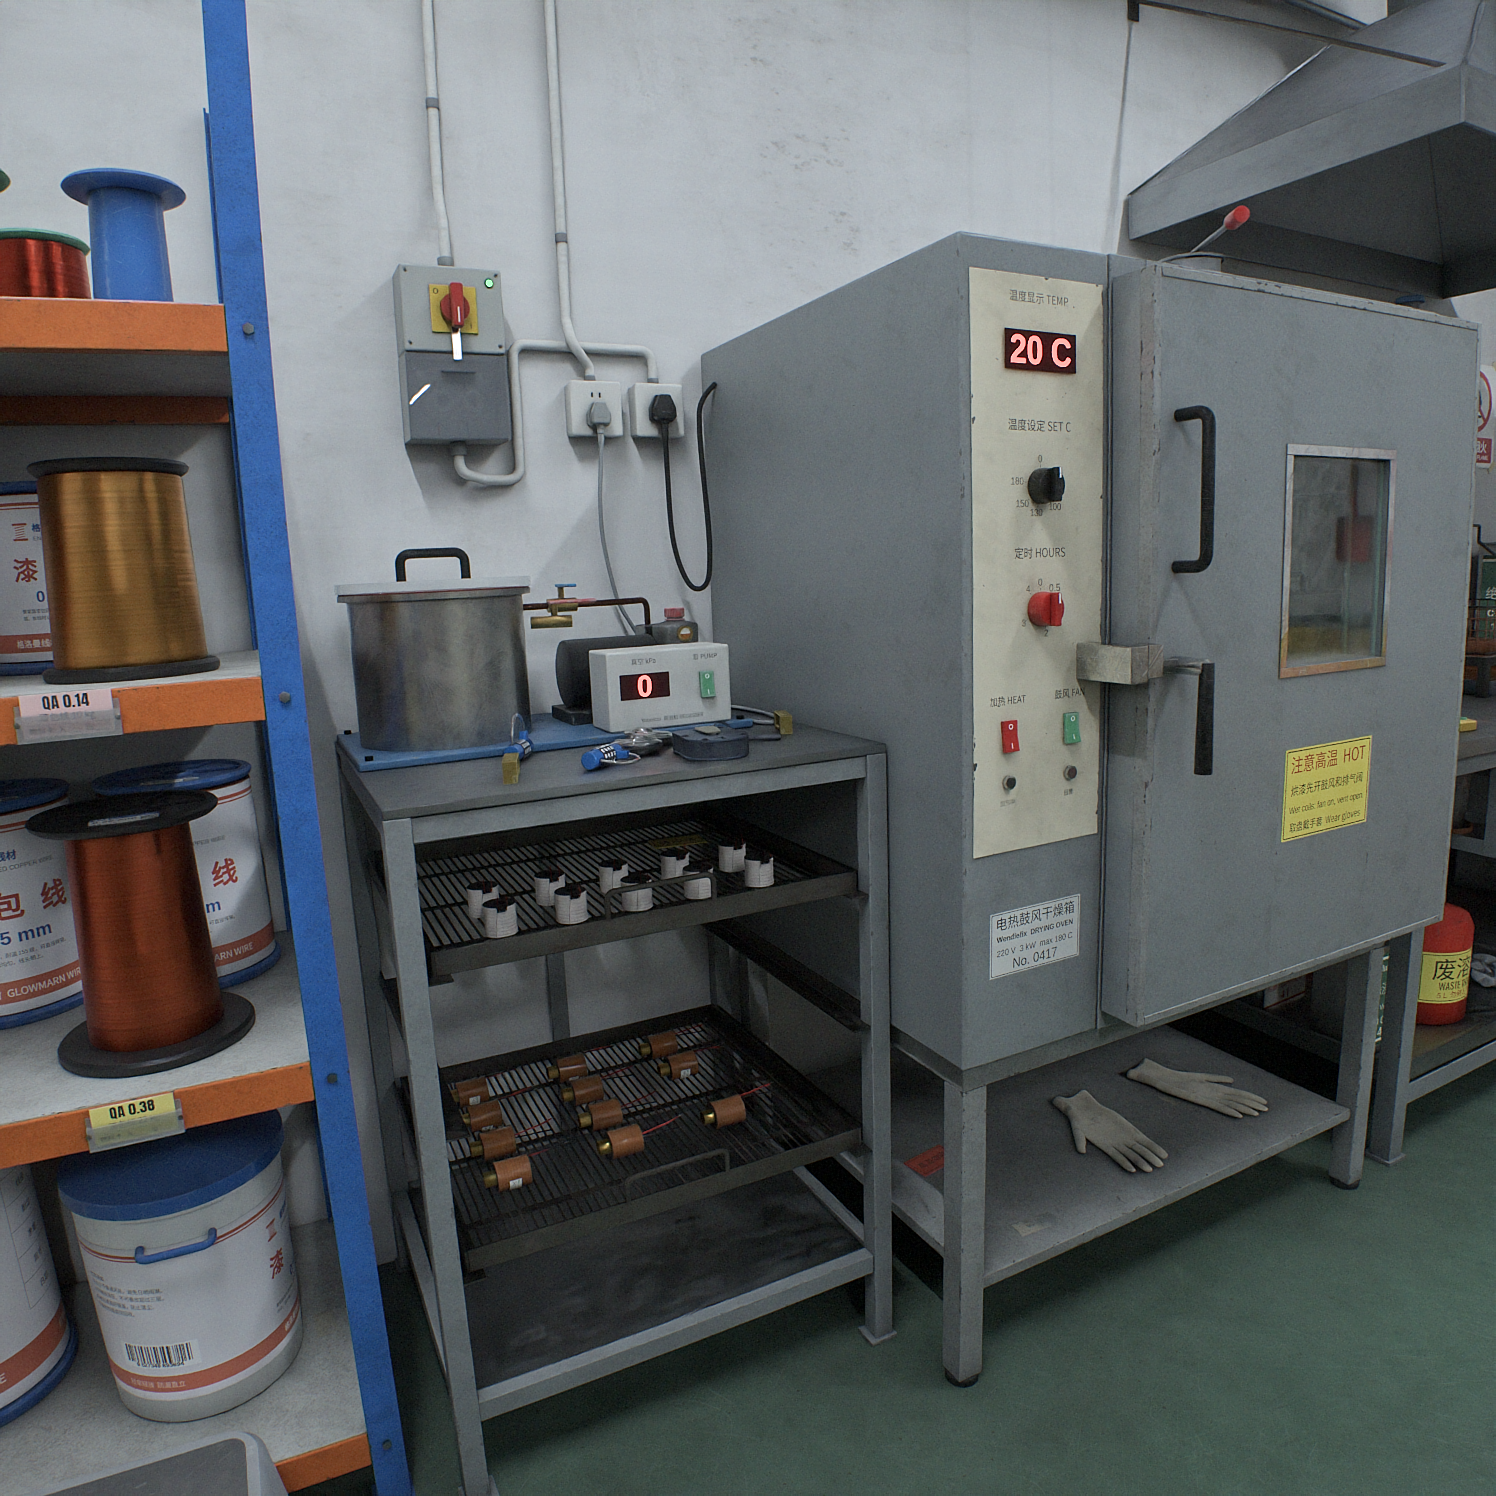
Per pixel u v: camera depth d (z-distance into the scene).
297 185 1.430
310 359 1.472
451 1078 1.675
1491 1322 1.436
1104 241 2.108
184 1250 1.148
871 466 1.315
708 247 1.722
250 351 0.998
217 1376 1.221
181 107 1.349
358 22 1.432
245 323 0.993
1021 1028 1.317
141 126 1.331
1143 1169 1.609
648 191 1.662
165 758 1.457
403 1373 1.455
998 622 1.206
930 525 1.220
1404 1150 1.889
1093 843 1.330
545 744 1.390
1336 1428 1.278
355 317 1.491
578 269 1.629
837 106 1.793
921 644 1.263
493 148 1.544
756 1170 1.373
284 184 1.422
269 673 1.048
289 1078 1.110
